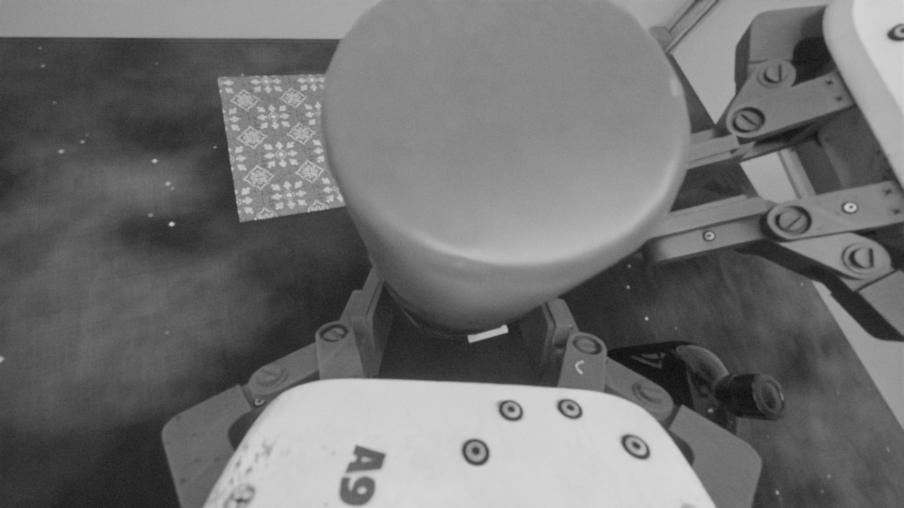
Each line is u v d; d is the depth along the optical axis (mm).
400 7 57
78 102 405
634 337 487
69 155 382
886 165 103
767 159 646
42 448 297
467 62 54
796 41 118
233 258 389
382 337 142
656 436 77
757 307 566
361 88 52
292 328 379
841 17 104
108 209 374
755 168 666
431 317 96
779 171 633
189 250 380
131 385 327
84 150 388
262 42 500
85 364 324
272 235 408
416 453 69
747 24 633
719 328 531
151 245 372
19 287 331
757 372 520
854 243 102
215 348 354
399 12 56
